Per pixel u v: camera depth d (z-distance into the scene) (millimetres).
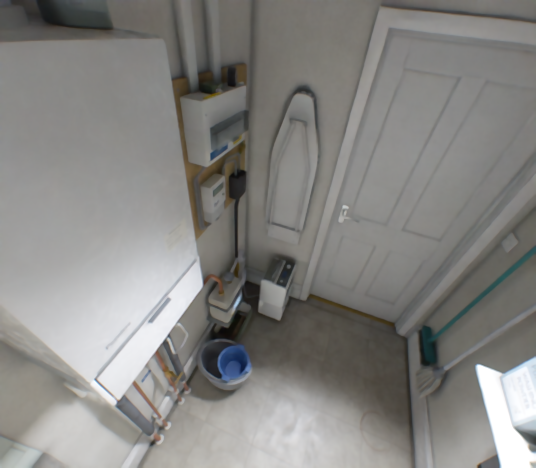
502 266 1362
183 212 645
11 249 313
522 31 933
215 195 1222
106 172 403
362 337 2149
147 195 505
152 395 1377
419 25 1015
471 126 1230
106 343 519
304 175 1554
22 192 306
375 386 1862
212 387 1751
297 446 1556
